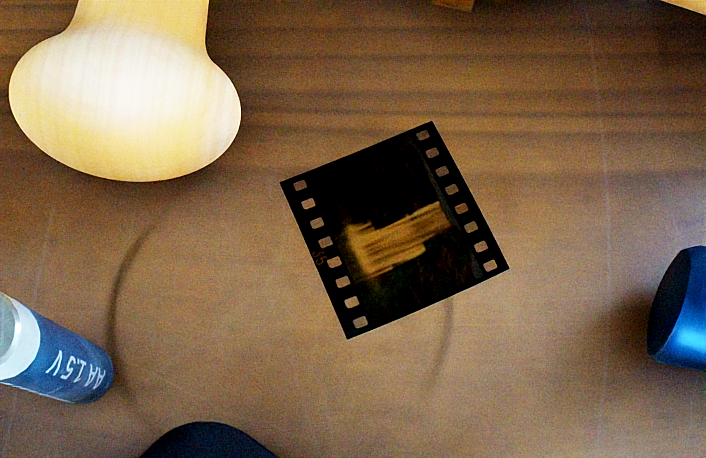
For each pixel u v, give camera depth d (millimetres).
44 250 165
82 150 143
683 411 110
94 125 137
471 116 159
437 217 149
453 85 165
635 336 123
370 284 145
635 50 157
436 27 174
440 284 141
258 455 111
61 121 139
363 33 177
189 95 137
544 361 126
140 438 137
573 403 120
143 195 168
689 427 108
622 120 149
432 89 165
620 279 131
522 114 157
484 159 153
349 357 138
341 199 156
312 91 172
